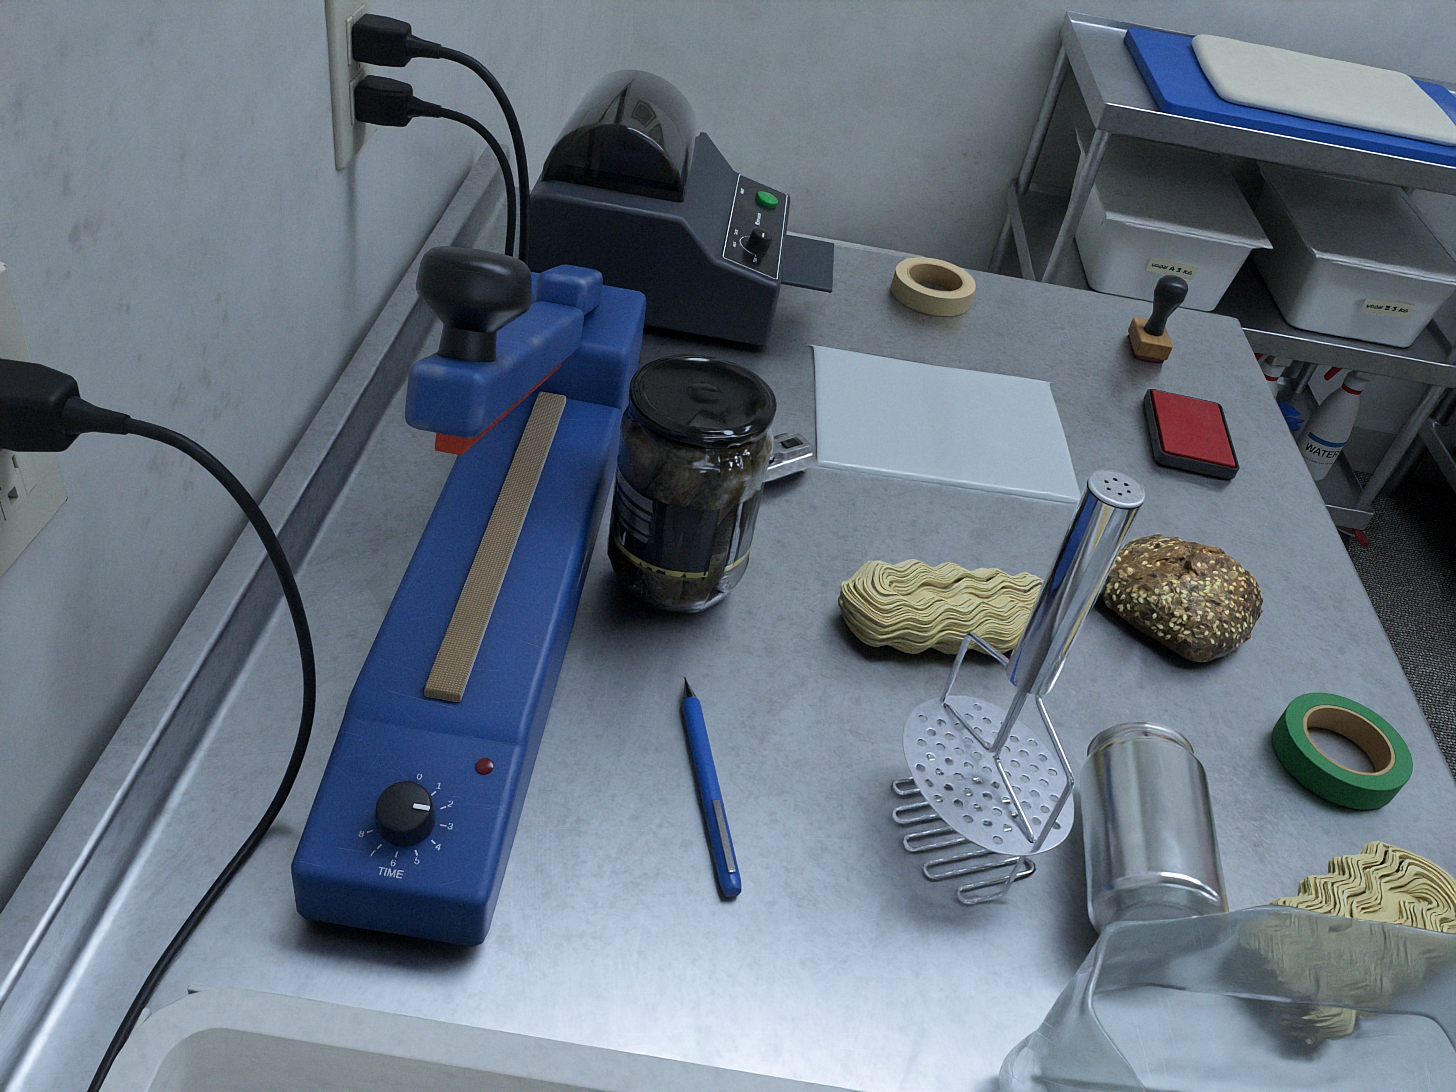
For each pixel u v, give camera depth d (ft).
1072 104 7.264
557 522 2.282
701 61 7.310
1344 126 5.979
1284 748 2.389
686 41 7.243
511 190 2.672
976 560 2.744
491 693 1.940
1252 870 2.185
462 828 1.804
